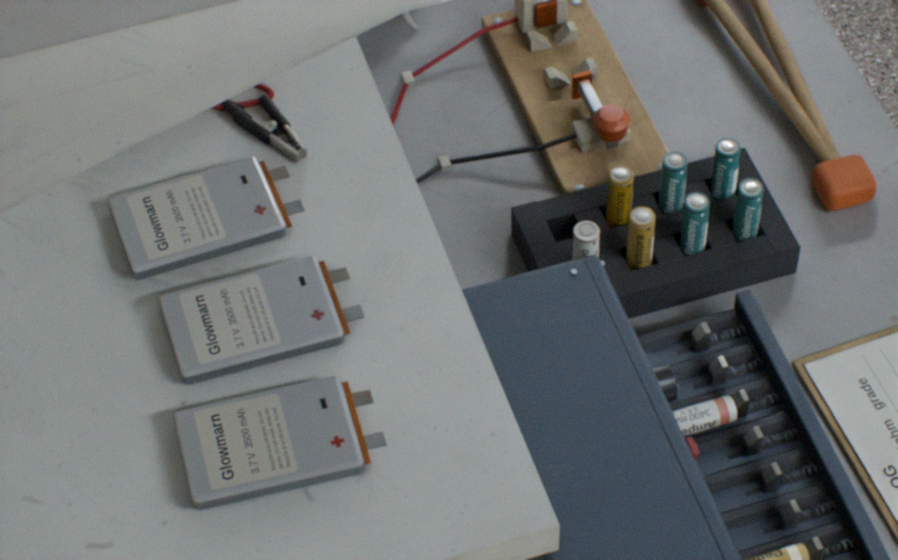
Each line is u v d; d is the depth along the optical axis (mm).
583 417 1243
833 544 1290
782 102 1560
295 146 1012
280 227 972
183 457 889
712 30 1635
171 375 927
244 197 984
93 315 951
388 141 1017
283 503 882
